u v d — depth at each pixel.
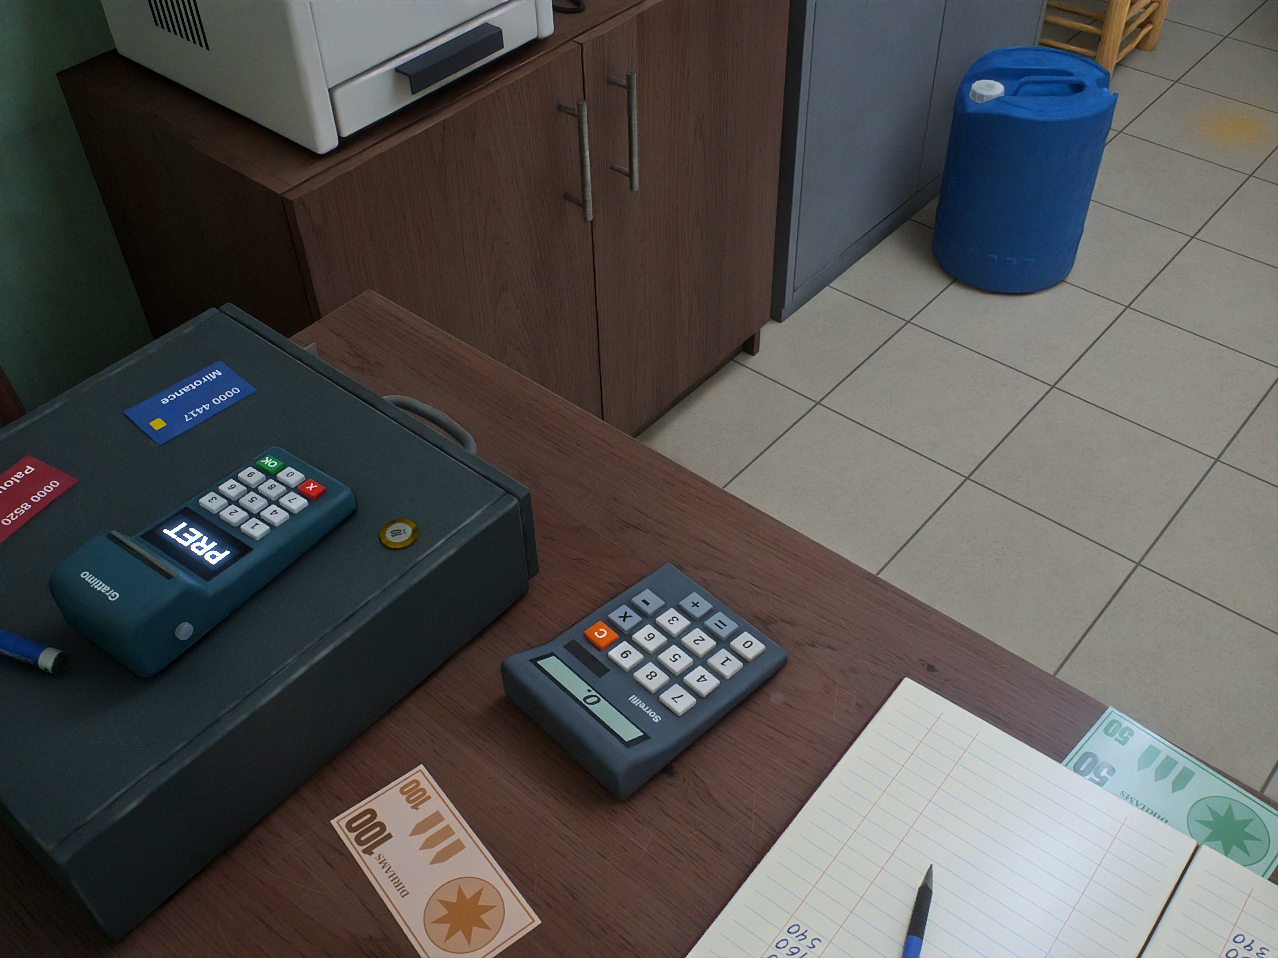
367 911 0.790
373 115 1.386
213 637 0.814
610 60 1.615
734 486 2.106
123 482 0.917
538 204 1.633
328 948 0.774
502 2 1.463
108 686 0.788
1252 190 2.704
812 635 0.936
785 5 1.866
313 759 0.845
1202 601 1.911
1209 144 2.840
